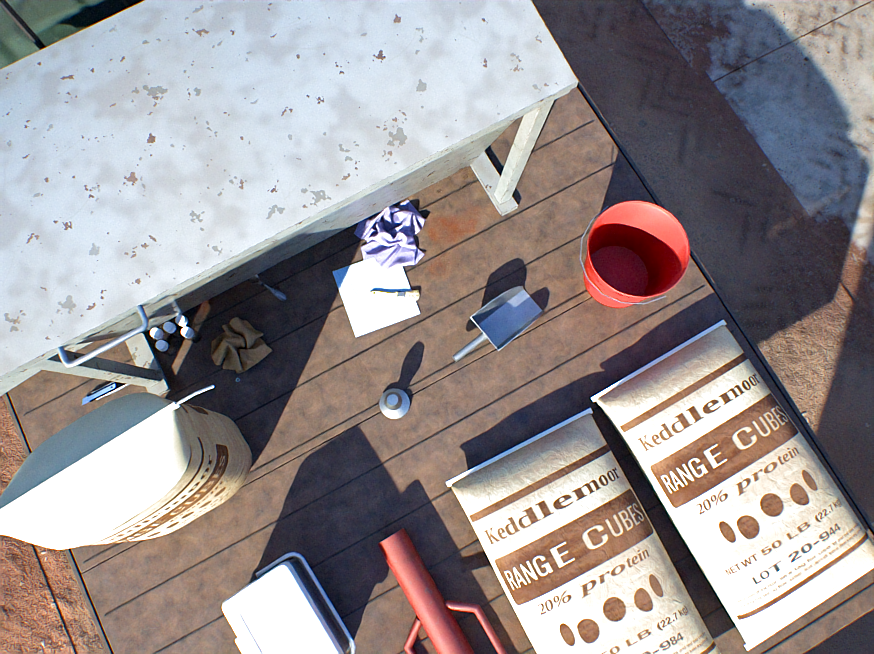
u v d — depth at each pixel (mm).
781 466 1853
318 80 1486
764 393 1922
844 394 3004
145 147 1452
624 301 1968
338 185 1464
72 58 1542
